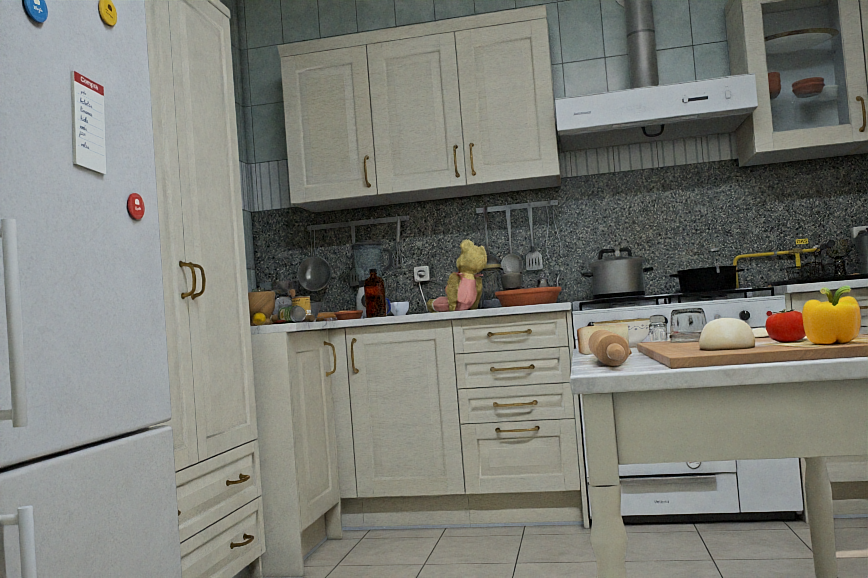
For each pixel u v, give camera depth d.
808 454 1.158
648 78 3.291
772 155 3.227
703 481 2.869
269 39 3.907
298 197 3.509
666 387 1.167
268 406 2.715
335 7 3.843
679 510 2.916
